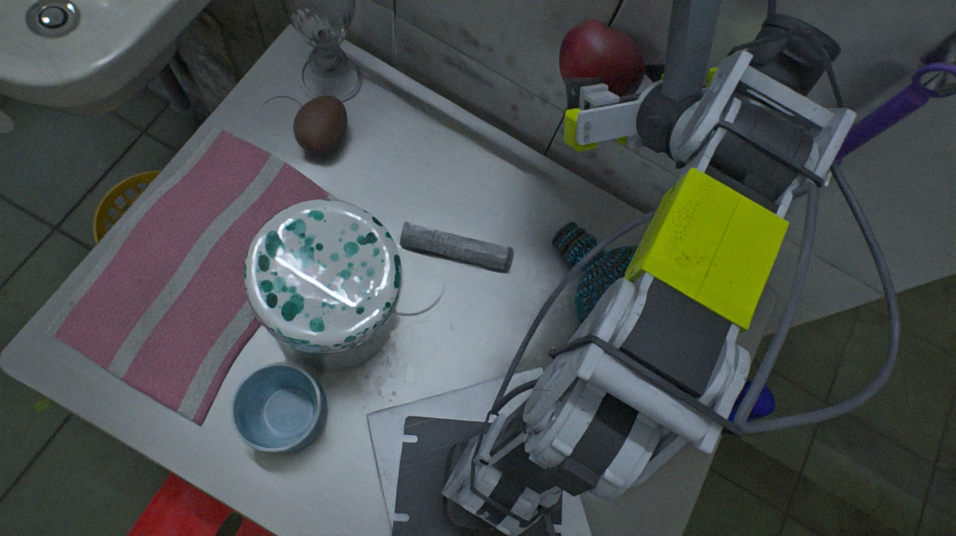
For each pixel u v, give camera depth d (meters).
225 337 0.687
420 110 0.811
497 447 0.480
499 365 0.725
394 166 0.782
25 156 1.466
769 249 0.354
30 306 1.370
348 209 0.561
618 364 0.315
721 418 0.306
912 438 1.565
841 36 0.504
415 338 0.721
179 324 0.686
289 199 0.745
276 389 0.675
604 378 0.313
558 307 0.756
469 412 0.696
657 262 0.339
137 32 0.710
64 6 0.858
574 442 0.351
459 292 0.745
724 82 0.381
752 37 0.545
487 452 0.507
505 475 0.513
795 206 0.382
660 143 0.492
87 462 1.296
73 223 1.436
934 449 1.565
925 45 0.477
